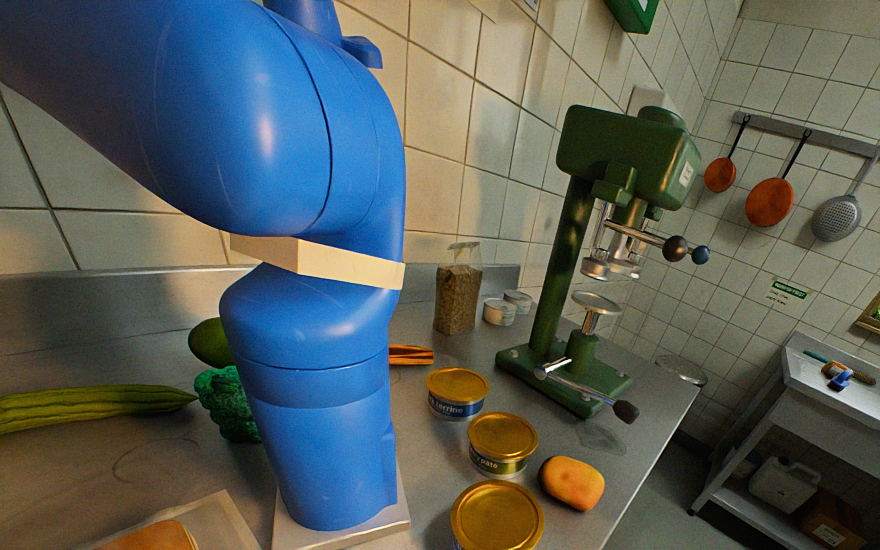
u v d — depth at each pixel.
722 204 1.592
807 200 1.413
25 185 0.286
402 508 0.311
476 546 0.277
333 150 0.131
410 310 0.715
